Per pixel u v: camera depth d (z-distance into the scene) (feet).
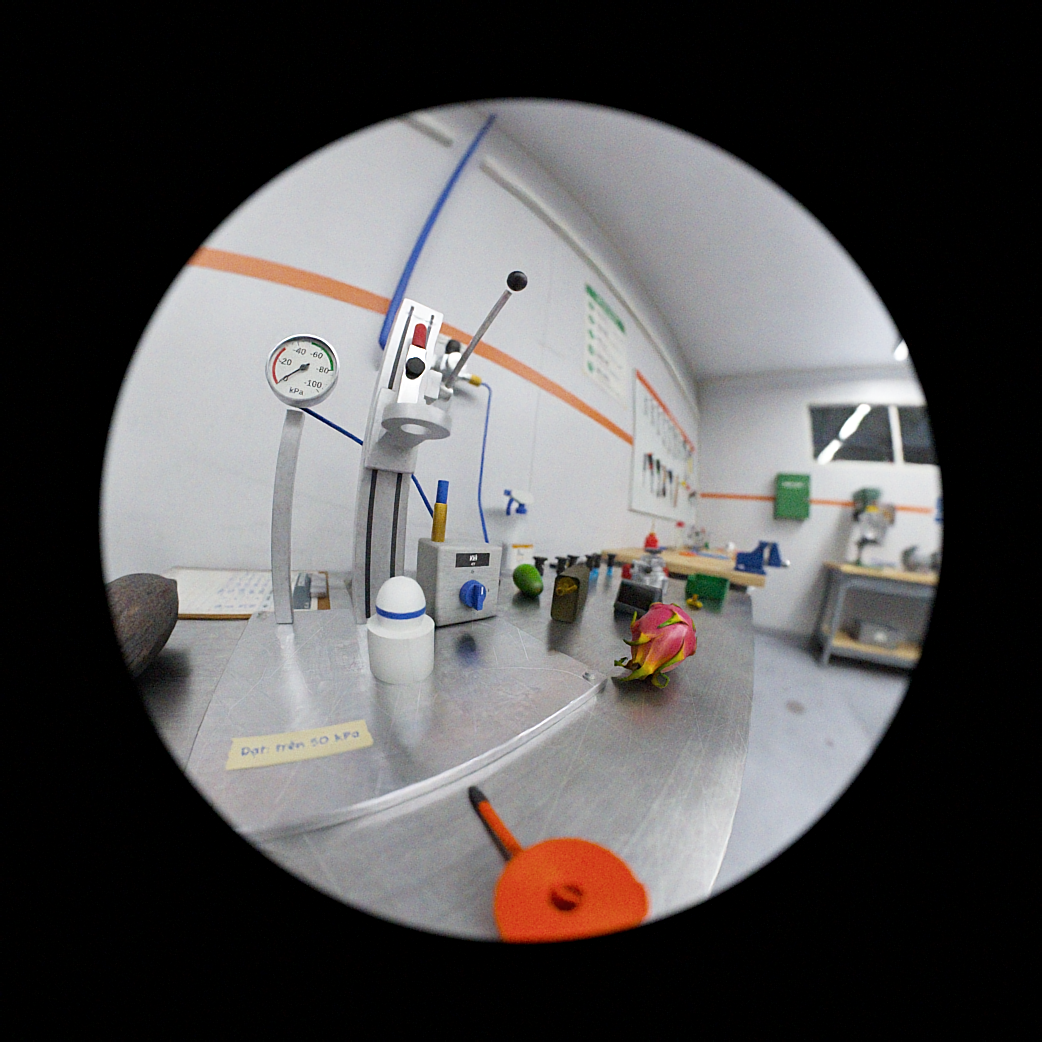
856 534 4.322
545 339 2.657
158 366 0.548
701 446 8.628
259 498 1.149
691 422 7.768
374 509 0.855
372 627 0.589
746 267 3.131
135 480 0.563
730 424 7.706
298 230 0.863
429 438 0.724
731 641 0.980
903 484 3.064
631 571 1.854
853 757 1.267
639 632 0.788
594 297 3.300
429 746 0.388
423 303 1.678
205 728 0.204
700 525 8.617
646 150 1.575
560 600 1.266
